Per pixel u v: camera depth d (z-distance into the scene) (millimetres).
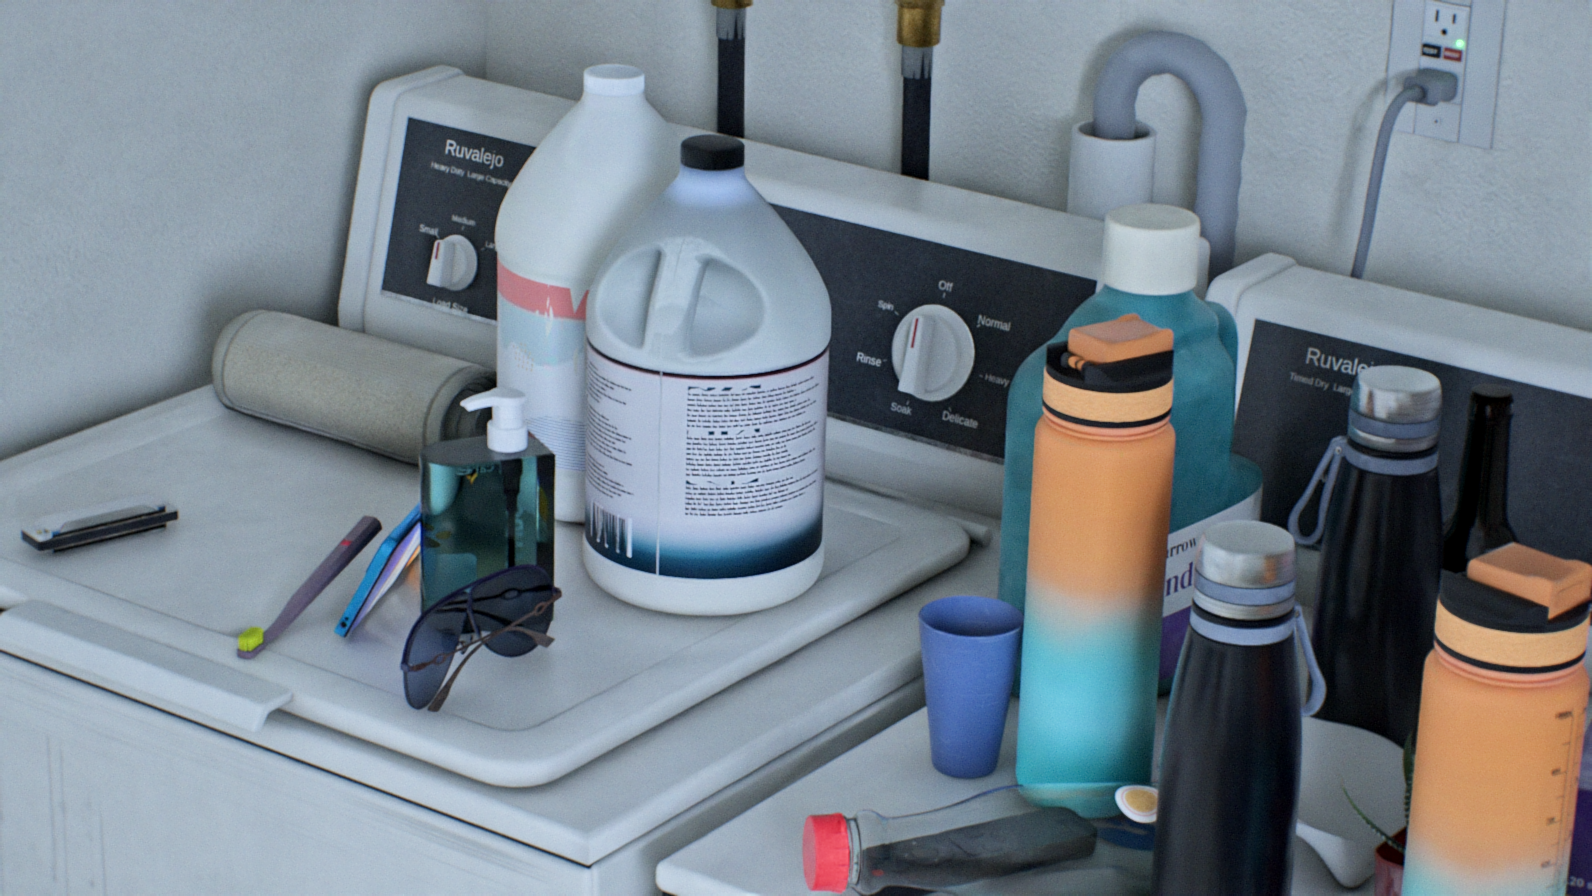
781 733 2228
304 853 2230
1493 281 2560
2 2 2593
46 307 2697
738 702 2260
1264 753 1891
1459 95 2530
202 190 2803
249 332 2622
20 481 2510
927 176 2761
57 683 2322
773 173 2661
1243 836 1904
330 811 2206
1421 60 2540
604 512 2333
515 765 2130
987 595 2428
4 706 2359
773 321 2271
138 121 2730
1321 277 2472
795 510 2327
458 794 2137
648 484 2301
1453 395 2356
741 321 2286
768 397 2284
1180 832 1916
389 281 2839
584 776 2158
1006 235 2541
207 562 2392
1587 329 2529
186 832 2289
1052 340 2236
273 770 2226
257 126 2837
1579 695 1758
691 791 2159
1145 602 2079
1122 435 2042
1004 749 2209
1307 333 2411
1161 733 2237
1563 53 2484
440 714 2182
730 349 2265
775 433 2295
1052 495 2061
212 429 2619
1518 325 2390
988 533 2499
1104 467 2040
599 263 2396
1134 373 2035
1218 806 1899
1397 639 2135
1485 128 2527
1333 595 2142
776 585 2332
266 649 2265
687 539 2306
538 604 2247
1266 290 2442
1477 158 2542
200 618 2308
